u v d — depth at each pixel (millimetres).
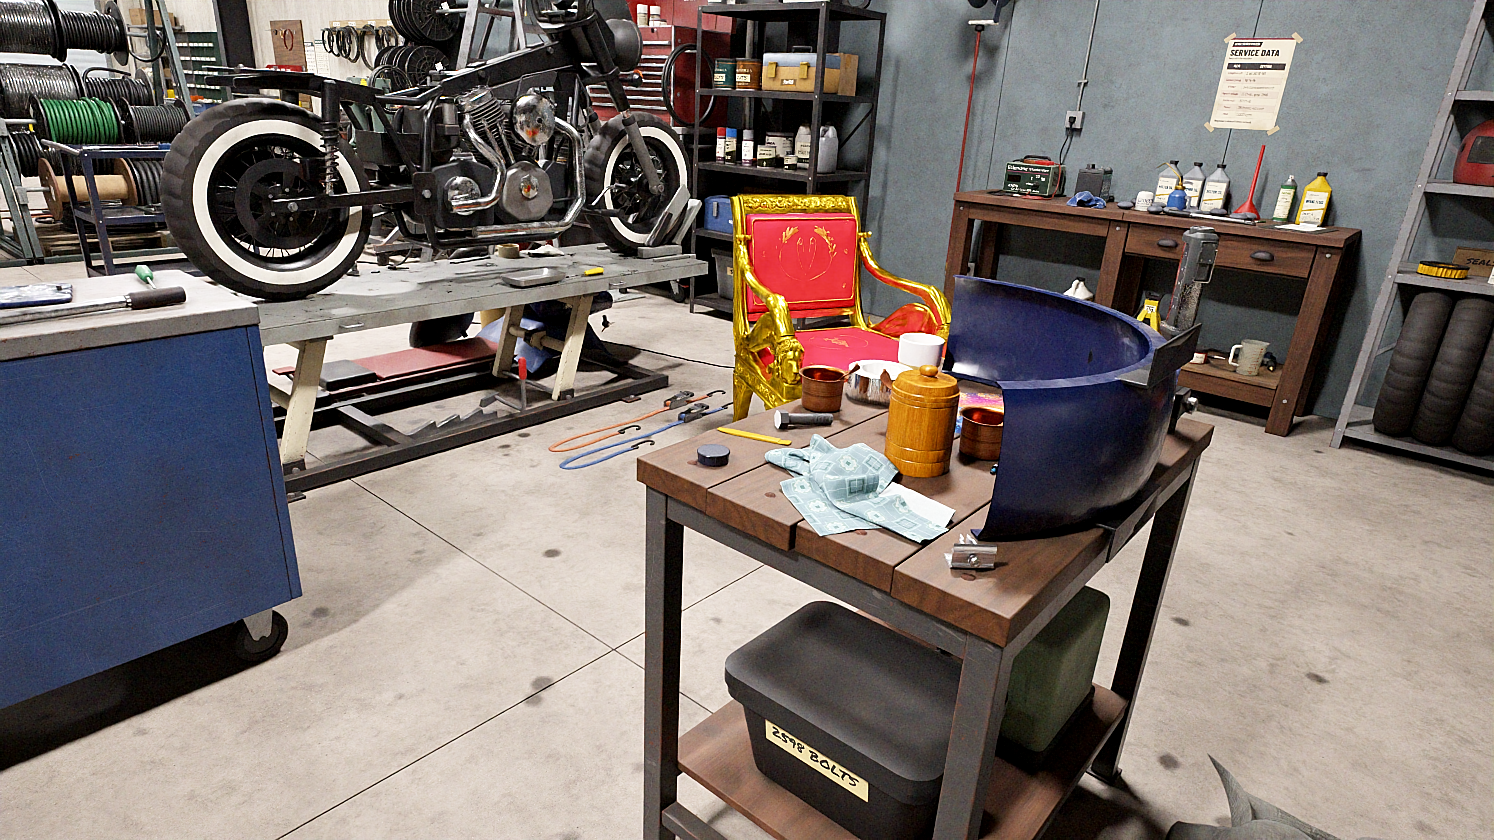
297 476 2821
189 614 1818
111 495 1646
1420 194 3354
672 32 5162
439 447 3194
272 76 2601
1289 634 2350
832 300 3236
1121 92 4386
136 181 6076
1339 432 3729
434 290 3157
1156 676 2141
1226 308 4314
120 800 1615
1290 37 3873
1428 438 3486
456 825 1600
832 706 1321
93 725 1795
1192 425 1527
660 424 3608
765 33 5283
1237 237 3778
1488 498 3315
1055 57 4555
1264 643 2303
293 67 9978
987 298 1684
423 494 2881
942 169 5132
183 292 1719
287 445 2823
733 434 1370
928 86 5061
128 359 1605
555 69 3428
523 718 1881
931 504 1137
